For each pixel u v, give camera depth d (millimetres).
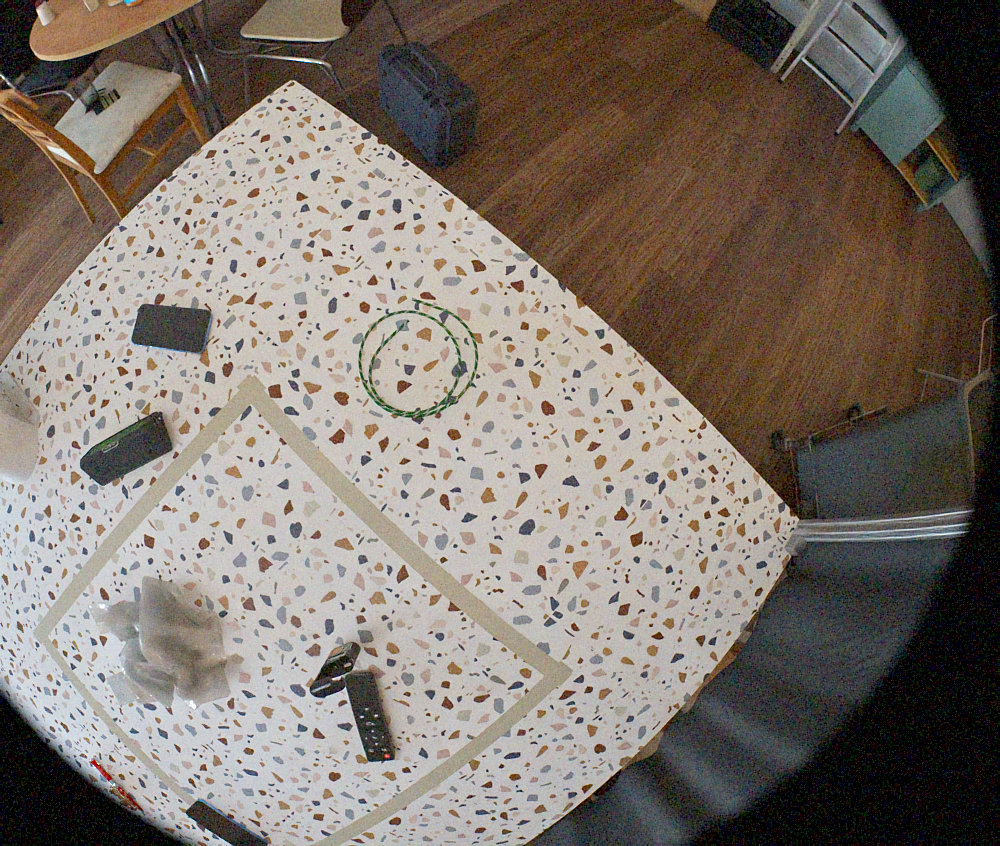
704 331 1554
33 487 639
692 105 1868
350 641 612
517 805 527
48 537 616
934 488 686
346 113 1754
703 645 613
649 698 588
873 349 1571
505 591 642
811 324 1585
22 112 788
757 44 1932
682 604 635
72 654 556
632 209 1676
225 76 1821
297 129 848
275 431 695
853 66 1877
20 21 1130
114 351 717
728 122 1857
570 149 1740
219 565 633
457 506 675
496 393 722
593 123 1787
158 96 1221
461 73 1836
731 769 378
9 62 1162
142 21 977
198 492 663
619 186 1702
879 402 1503
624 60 1925
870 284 1664
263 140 840
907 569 380
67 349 714
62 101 1818
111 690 546
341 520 663
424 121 1473
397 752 558
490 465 693
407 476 685
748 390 1500
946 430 666
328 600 629
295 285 759
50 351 711
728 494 686
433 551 656
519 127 1759
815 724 327
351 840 492
